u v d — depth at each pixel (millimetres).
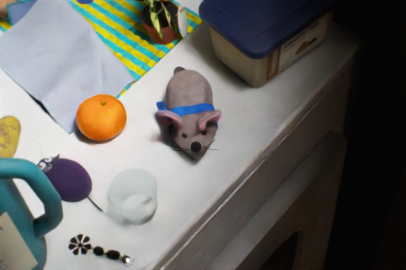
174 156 957
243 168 942
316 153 1128
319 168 1112
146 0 977
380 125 1383
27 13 1108
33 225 826
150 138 977
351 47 1053
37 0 1129
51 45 1077
